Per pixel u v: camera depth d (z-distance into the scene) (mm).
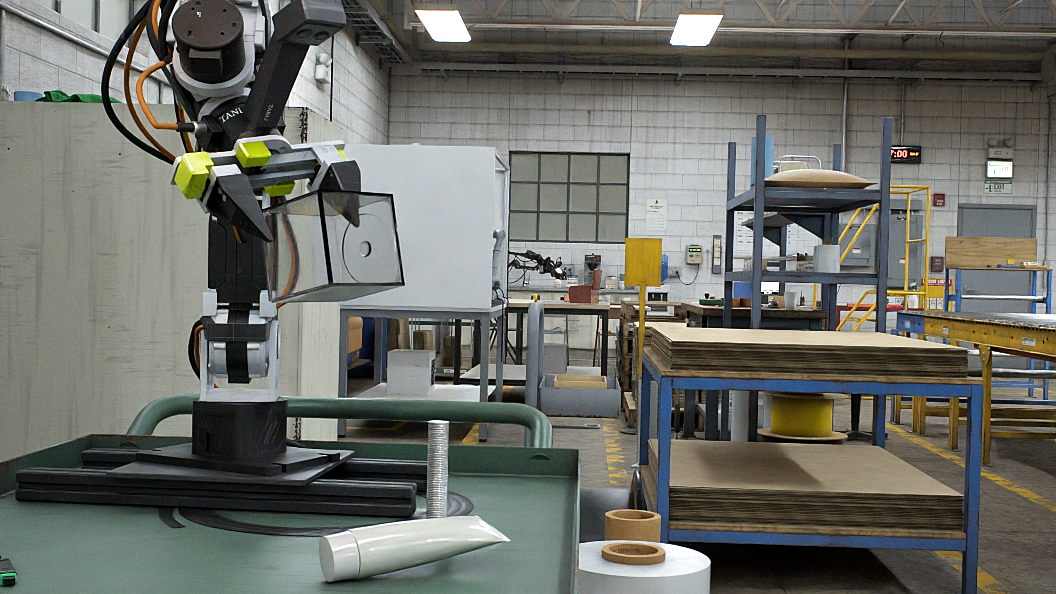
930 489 4158
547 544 1089
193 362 1328
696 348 4084
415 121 15687
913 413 8513
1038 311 15387
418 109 15683
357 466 1335
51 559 987
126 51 6787
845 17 15431
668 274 15520
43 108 3305
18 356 3319
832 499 4073
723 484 4157
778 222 7446
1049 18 15322
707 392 6612
